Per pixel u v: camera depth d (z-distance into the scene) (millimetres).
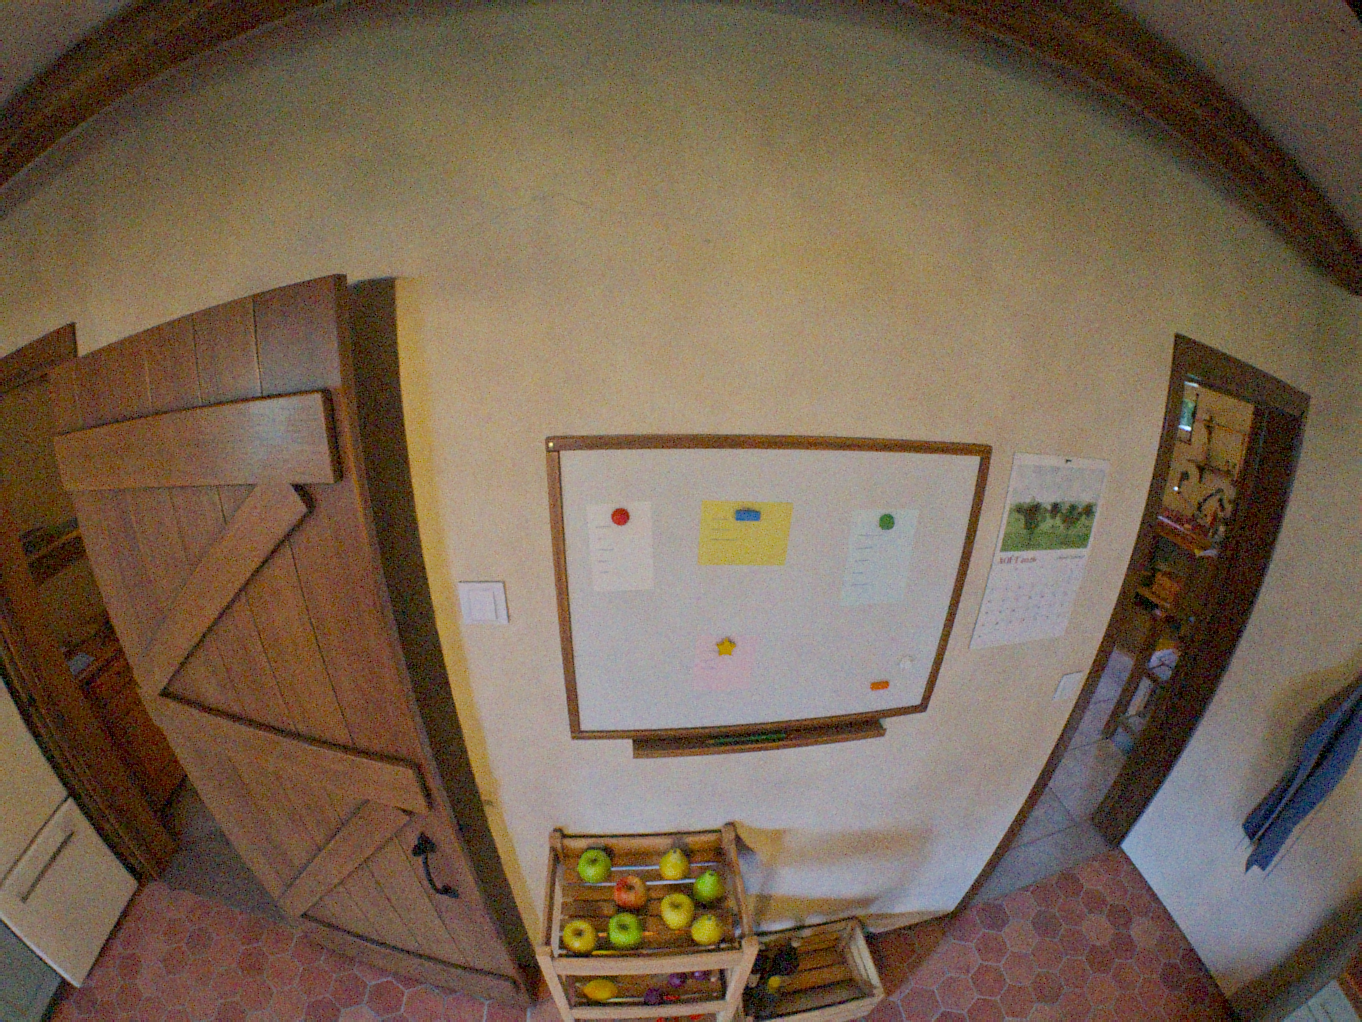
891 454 803
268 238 612
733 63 573
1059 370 770
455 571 846
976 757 1127
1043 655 1018
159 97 458
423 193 621
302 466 579
